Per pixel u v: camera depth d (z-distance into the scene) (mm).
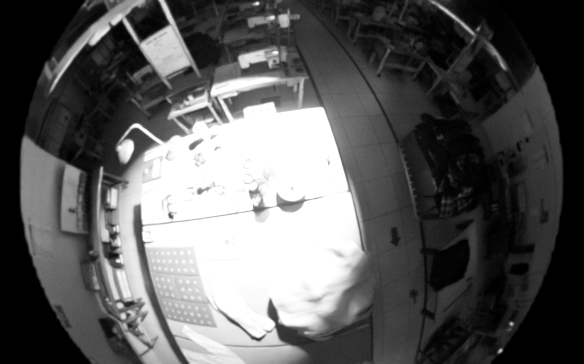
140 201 1971
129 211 1918
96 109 1751
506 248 933
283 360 781
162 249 1008
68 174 746
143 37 2754
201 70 1680
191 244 1040
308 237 1071
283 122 1291
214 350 773
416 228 1902
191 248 1026
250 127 1280
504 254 996
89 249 990
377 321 1551
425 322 1428
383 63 2312
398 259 1799
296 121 1286
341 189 1155
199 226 1077
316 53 2766
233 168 1185
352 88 2502
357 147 2203
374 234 1901
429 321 1419
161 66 1211
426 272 1710
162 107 2446
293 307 787
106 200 1527
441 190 1251
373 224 1934
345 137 2240
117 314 773
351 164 2138
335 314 706
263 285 980
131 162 2150
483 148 2338
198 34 1410
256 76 1605
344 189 1155
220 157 1204
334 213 1112
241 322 845
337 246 848
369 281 768
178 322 834
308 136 1248
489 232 1761
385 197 2024
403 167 2137
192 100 1573
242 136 1254
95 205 1188
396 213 1966
